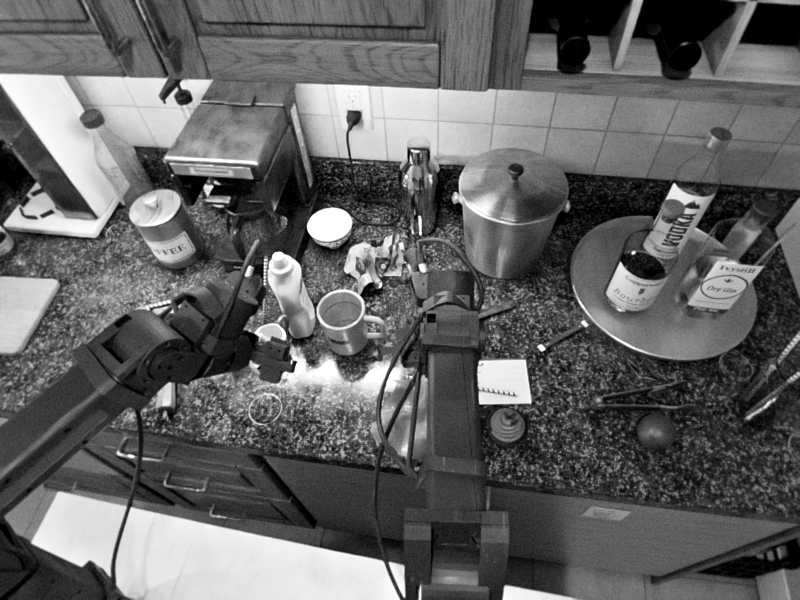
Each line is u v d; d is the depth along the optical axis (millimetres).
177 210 1000
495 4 521
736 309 974
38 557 536
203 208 1196
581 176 1061
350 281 1054
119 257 1119
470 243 1008
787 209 1043
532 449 839
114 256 1122
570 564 1550
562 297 1010
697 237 1077
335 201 1169
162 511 1688
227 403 909
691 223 926
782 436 832
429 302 654
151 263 1105
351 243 1114
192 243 1069
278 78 626
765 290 999
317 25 572
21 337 989
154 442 1003
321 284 1053
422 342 560
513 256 969
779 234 1129
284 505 1309
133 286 1071
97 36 613
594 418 865
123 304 1045
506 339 961
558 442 844
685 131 949
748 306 975
